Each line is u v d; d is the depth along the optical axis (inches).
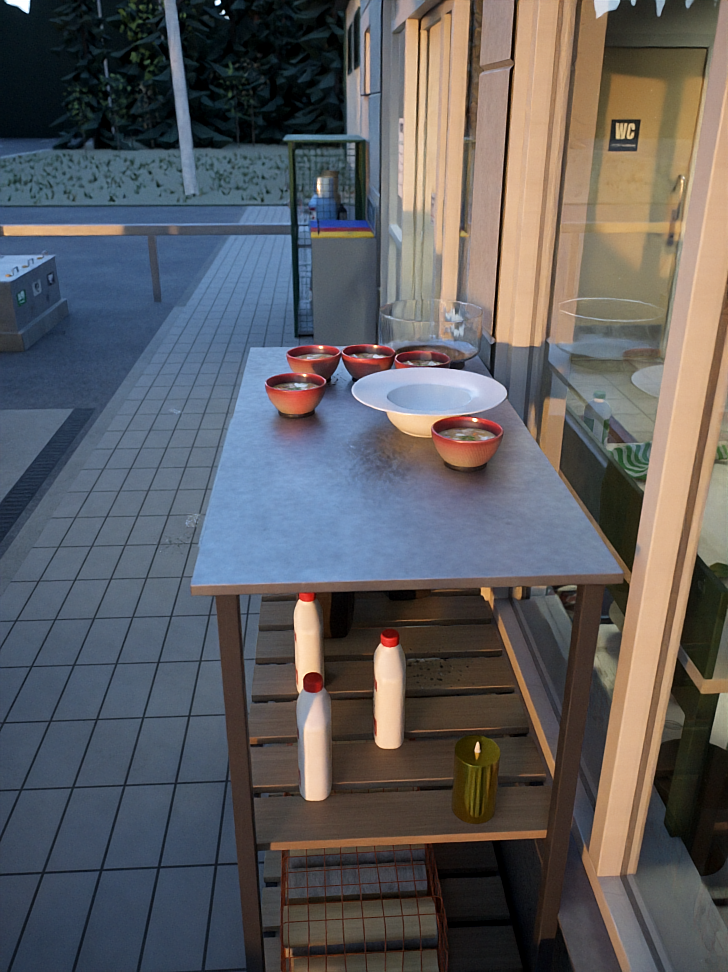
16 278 247.99
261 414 67.22
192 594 43.42
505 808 55.98
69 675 107.83
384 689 58.74
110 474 166.90
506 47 70.64
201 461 173.15
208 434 187.47
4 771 92.22
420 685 67.89
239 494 53.31
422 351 74.98
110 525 146.54
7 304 246.39
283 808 55.93
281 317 292.28
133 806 87.65
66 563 134.30
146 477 165.59
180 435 186.85
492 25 75.86
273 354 83.58
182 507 153.21
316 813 55.54
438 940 65.18
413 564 45.19
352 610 76.36
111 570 132.30
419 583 43.97
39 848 82.65
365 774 58.80
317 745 54.36
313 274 221.08
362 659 71.98
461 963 67.63
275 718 64.17
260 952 55.51
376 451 60.04
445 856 77.30
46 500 155.70
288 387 67.53
